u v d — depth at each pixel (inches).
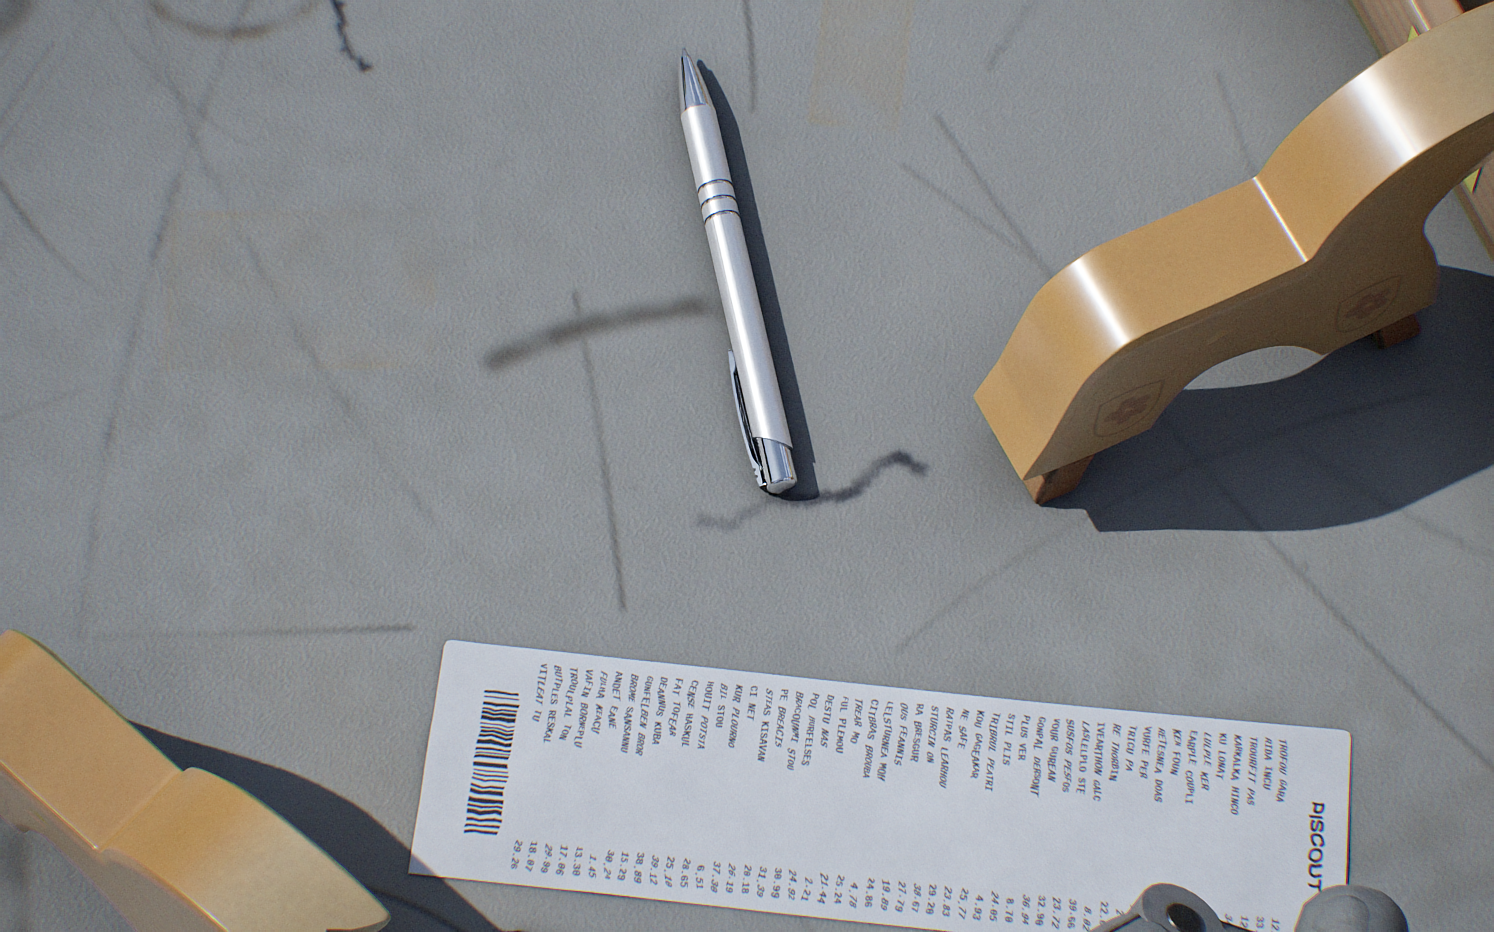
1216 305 40.48
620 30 45.58
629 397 43.59
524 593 42.60
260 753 41.83
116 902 39.19
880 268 44.26
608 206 44.61
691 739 41.85
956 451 43.30
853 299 44.10
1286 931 40.94
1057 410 41.18
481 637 42.39
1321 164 40.28
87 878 41.25
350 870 41.28
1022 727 41.90
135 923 39.28
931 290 44.14
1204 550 42.79
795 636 42.38
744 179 44.75
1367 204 40.02
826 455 43.28
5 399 43.60
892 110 45.12
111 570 42.73
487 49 45.48
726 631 42.41
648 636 42.38
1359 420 43.45
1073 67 45.35
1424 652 42.28
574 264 44.29
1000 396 42.08
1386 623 42.42
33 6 45.74
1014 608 42.51
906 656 42.28
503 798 41.57
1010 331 43.92
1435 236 44.41
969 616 42.47
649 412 43.51
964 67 45.36
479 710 42.00
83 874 41.27
